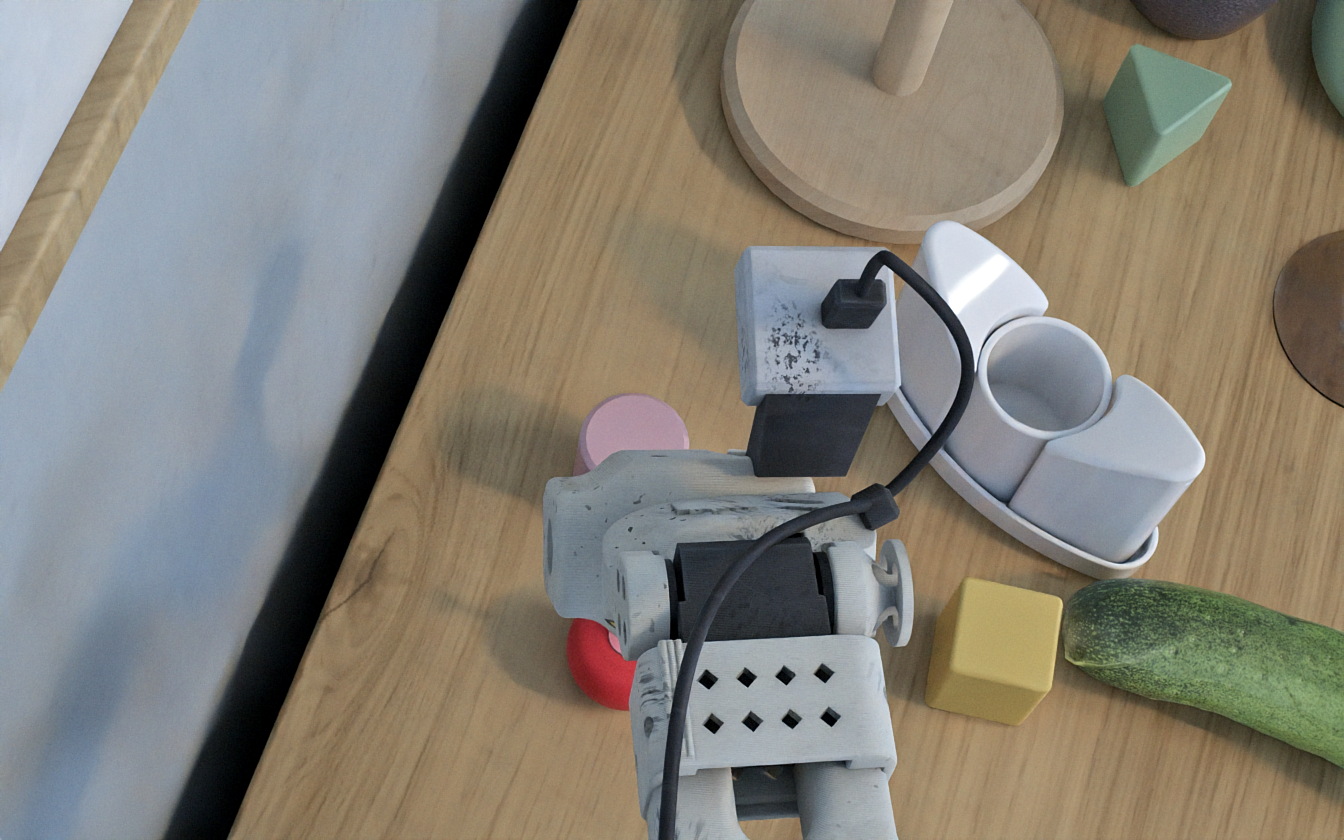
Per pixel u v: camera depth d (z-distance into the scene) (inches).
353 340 30.74
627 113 33.56
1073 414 31.20
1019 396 31.87
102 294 18.80
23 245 14.22
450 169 33.74
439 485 30.84
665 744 18.69
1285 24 35.53
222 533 26.64
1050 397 31.64
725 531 20.93
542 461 31.15
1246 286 33.48
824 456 22.22
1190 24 34.26
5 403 17.27
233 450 25.73
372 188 28.47
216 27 19.40
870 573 19.83
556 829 29.08
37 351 17.62
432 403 31.32
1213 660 29.45
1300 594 31.54
